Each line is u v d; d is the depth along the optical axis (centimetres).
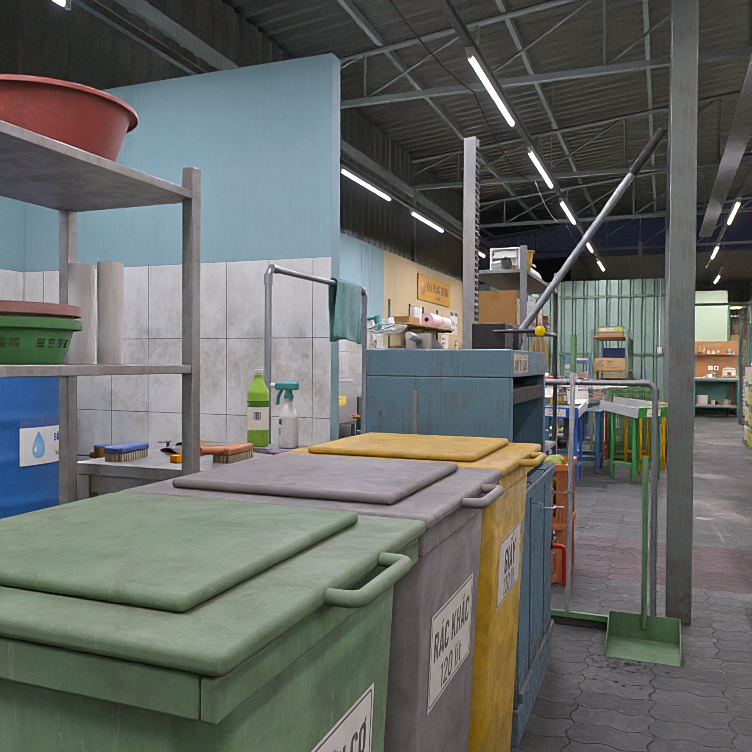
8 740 63.5
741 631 297.0
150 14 539.4
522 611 211.5
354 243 897.6
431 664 112.4
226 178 382.8
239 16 658.7
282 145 370.7
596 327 1349.9
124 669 56.5
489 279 455.5
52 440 345.5
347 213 888.4
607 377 1327.0
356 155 902.9
